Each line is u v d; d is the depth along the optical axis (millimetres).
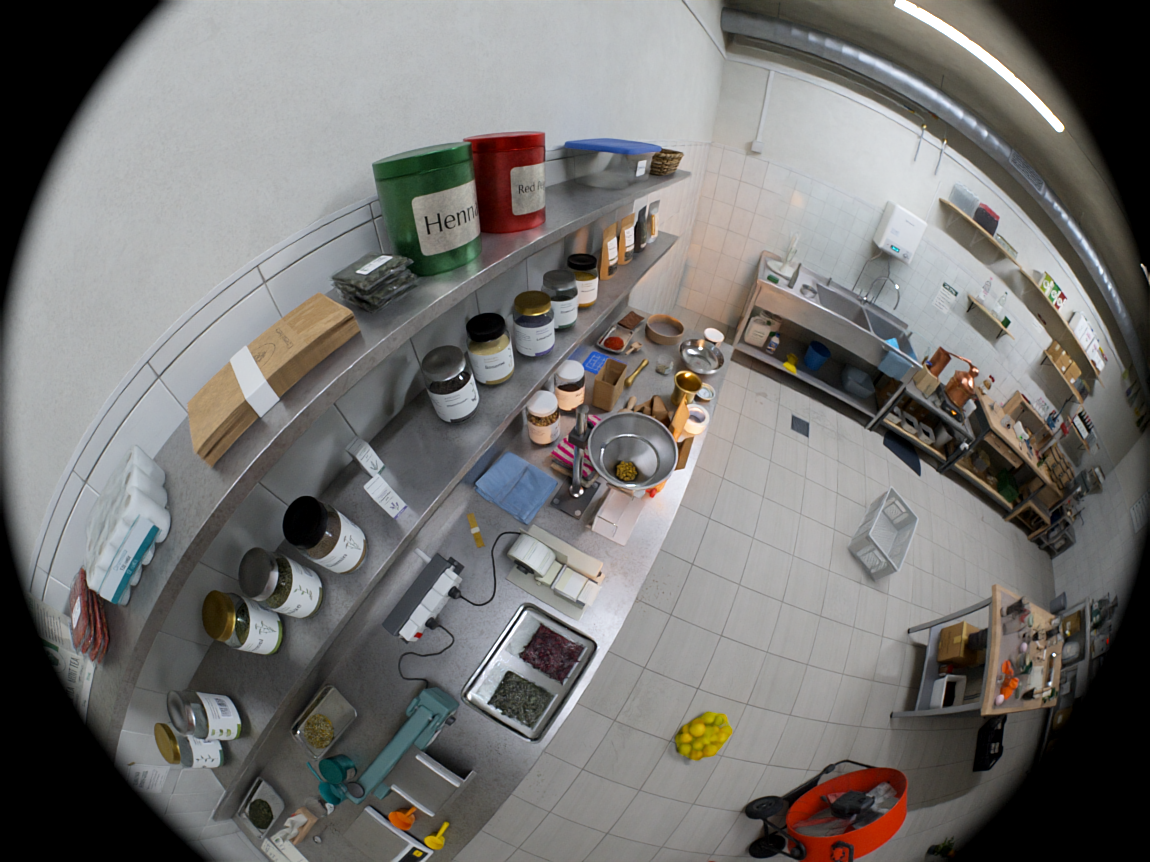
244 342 300
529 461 1150
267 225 262
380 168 290
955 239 1295
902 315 2071
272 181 234
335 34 155
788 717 1086
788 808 648
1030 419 1279
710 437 2357
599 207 629
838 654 1282
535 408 1064
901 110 948
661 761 1018
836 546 1768
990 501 1791
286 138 214
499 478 1089
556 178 773
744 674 1309
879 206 1646
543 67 492
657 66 853
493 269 436
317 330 287
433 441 618
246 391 226
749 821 653
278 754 342
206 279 212
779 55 1215
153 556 119
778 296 2232
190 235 165
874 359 2023
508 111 508
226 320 262
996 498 1624
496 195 457
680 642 1465
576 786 930
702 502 2021
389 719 560
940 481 2045
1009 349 1301
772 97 1548
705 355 1551
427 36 262
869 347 1997
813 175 1841
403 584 839
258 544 391
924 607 1320
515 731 588
